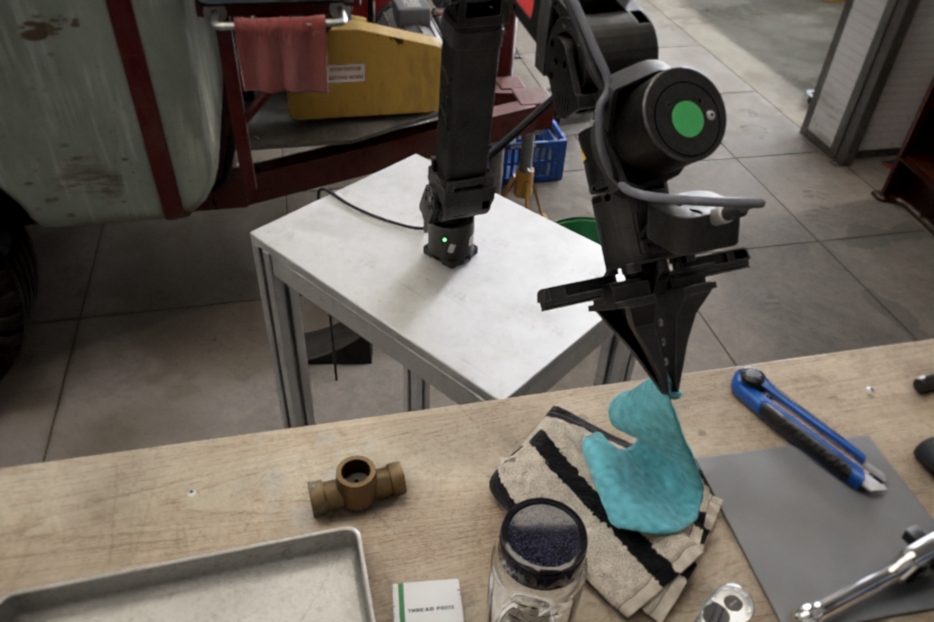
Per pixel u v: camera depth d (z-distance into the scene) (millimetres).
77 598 563
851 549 635
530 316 916
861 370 811
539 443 661
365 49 1869
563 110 554
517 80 2366
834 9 4612
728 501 667
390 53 1889
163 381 1977
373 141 2057
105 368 2003
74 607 564
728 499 669
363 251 1003
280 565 599
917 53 2852
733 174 2970
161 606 569
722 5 4571
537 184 2841
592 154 546
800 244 2611
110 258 2370
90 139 1475
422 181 1149
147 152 1516
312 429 713
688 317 552
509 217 1083
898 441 735
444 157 873
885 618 592
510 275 978
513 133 906
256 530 627
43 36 1326
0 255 1610
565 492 632
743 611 561
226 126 2120
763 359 2150
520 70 3665
